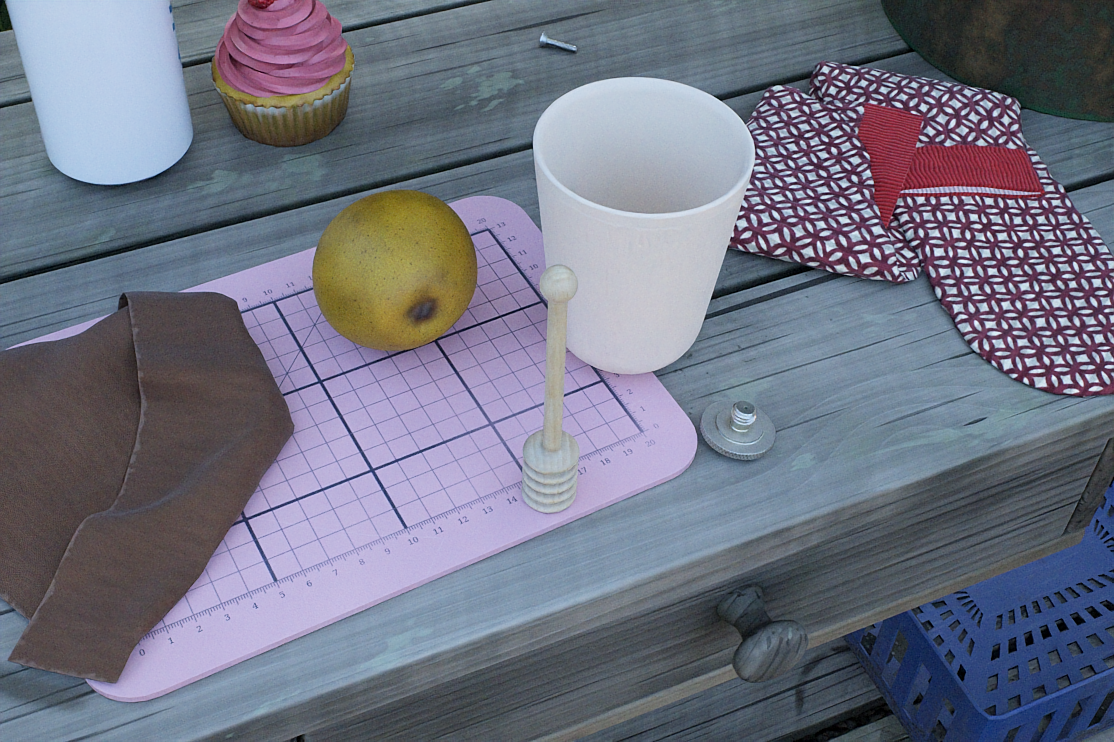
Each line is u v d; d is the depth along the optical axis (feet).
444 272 1.770
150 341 1.792
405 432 1.816
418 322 1.790
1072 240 2.098
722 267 2.058
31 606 1.623
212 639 1.604
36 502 1.698
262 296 1.972
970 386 1.916
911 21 2.416
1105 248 2.087
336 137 2.230
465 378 1.881
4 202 2.105
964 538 2.152
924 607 4.127
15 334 1.926
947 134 2.209
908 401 1.894
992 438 1.855
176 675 1.572
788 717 3.889
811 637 2.176
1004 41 2.278
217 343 1.806
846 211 2.059
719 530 1.742
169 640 1.601
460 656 1.644
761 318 1.990
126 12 1.926
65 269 2.014
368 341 1.812
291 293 1.978
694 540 1.731
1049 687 3.962
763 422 1.843
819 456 1.826
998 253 2.073
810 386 1.907
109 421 1.754
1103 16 2.181
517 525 1.723
